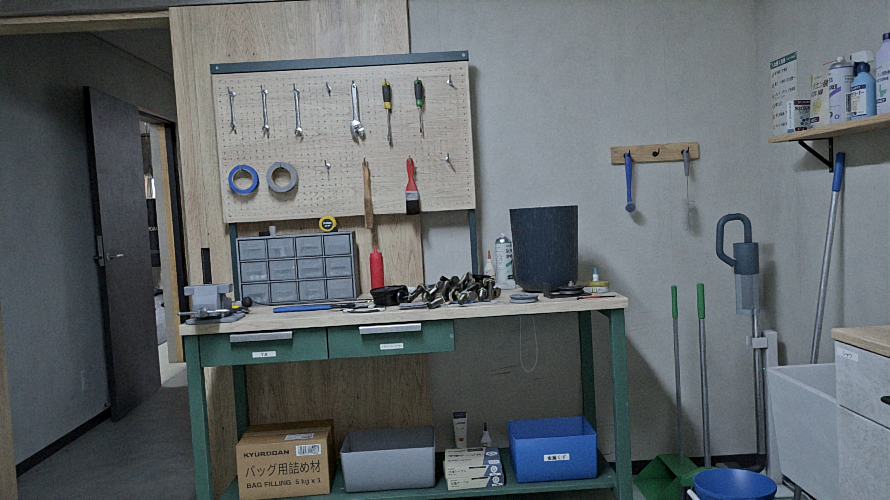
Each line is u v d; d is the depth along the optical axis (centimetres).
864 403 148.0
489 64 306.0
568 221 266.5
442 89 293.5
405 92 293.2
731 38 307.7
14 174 375.8
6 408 322.8
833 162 255.1
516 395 314.4
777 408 212.0
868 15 231.2
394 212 295.8
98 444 408.3
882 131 227.3
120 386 457.3
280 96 292.2
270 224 302.9
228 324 242.1
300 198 294.7
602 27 306.2
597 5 305.7
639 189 310.4
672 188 310.7
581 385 314.7
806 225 275.7
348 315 242.9
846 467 156.1
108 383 466.5
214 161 301.0
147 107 559.6
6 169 369.0
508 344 313.0
